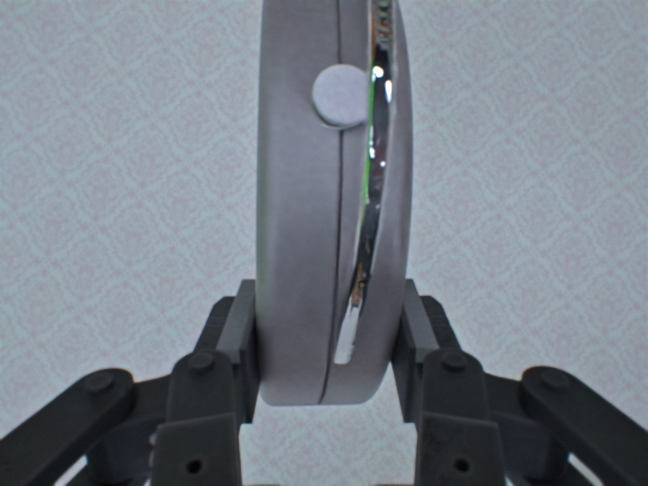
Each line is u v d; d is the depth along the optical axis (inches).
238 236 14.89
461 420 2.95
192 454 2.69
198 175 14.98
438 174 15.20
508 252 15.10
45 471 2.86
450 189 15.18
